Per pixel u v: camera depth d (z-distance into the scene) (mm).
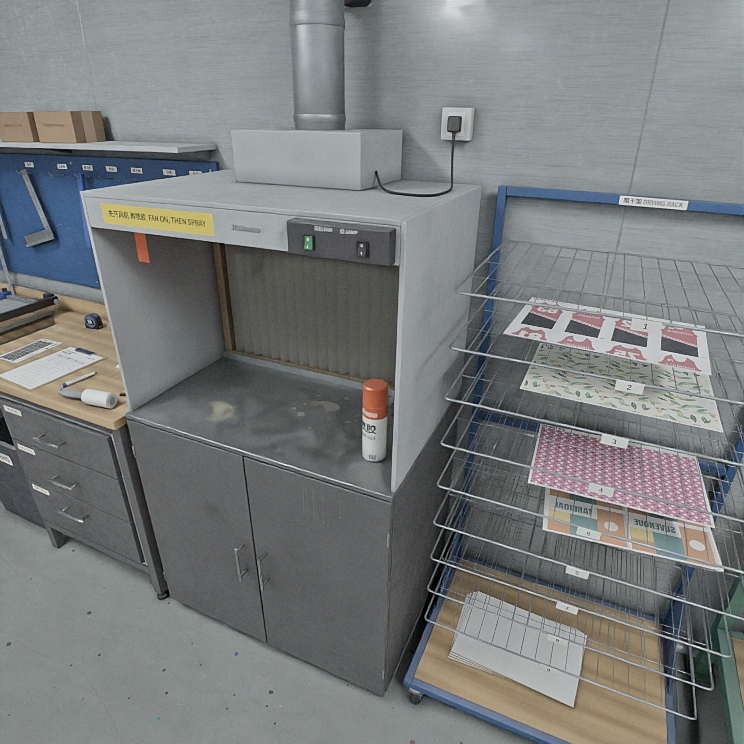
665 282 1399
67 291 2502
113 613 1961
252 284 1787
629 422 1538
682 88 1209
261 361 1879
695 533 1294
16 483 2247
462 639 1735
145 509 1831
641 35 1200
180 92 1785
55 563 2172
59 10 1853
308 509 1402
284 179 1400
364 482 1304
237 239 1154
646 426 1521
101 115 1933
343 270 1612
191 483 1583
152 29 1729
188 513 1659
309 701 1678
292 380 1791
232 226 1145
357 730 1598
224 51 1655
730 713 1405
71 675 1735
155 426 1540
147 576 2124
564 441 1441
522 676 1618
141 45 1772
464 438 1885
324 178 1350
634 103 1262
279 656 1819
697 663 1749
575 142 1352
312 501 1381
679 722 1617
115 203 1264
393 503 1287
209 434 1487
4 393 1874
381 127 1548
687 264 1358
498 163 1453
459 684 1606
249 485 1466
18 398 1844
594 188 1378
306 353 1819
